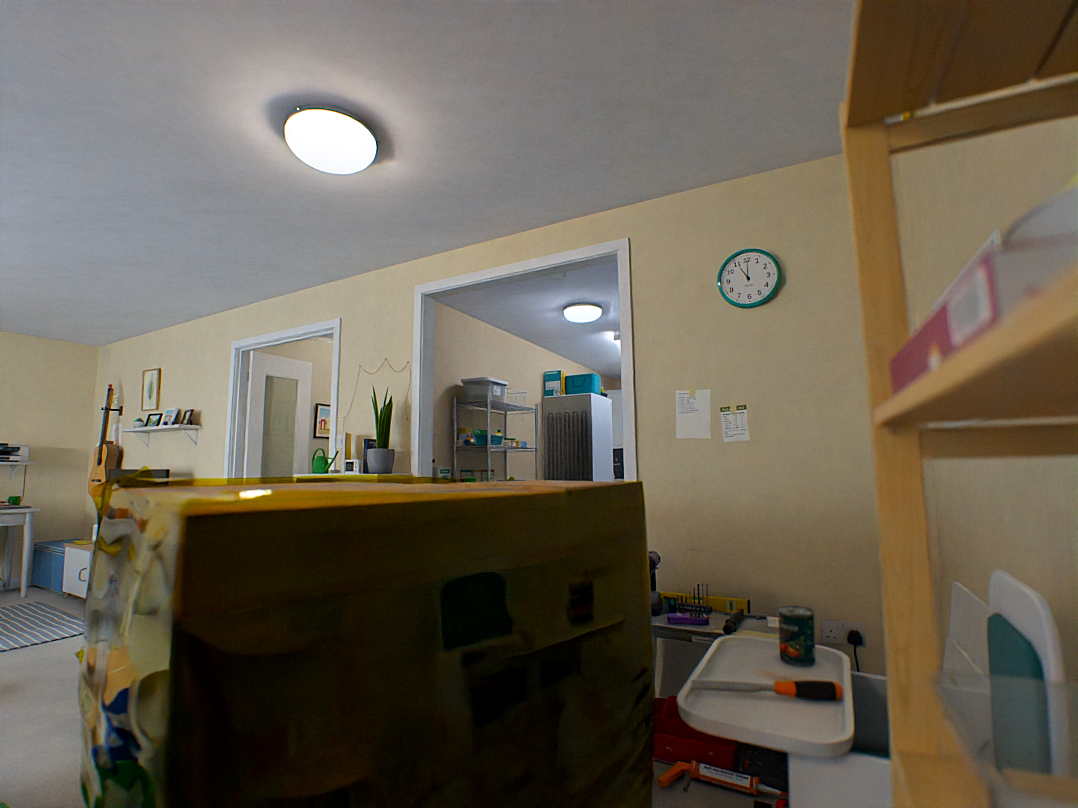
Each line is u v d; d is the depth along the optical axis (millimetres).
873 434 515
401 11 1332
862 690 944
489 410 3694
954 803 392
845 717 733
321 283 3362
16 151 1851
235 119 1740
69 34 1347
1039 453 450
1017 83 475
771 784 1598
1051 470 888
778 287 2044
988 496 1214
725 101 1691
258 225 2530
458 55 1489
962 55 444
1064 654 863
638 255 2344
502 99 1679
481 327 4299
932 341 344
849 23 1367
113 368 4762
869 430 1847
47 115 1666
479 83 1605
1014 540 1069
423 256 2956
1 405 4268
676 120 1790
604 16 1358
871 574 1798
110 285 3299
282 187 2188
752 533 2000
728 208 2169
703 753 1708
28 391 4444
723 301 2142
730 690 845
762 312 2064
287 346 4393
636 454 2256
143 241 2667
